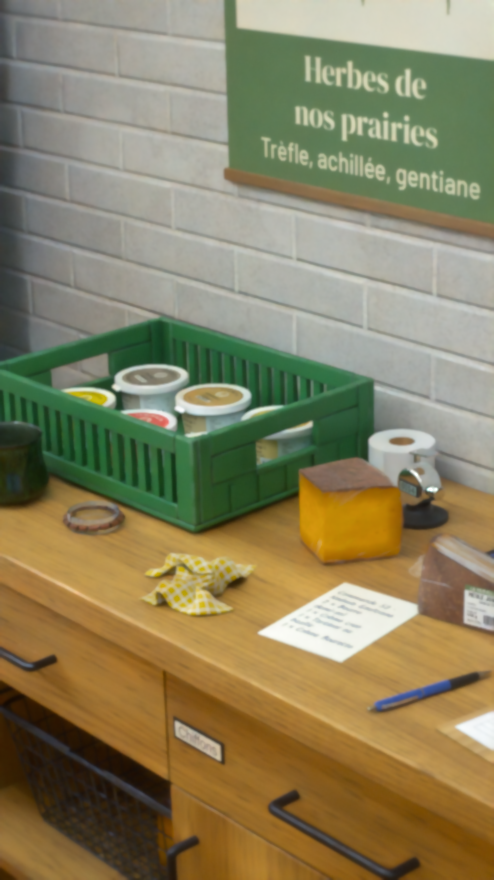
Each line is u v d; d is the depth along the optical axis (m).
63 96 2.608
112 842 2.350
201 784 1.873
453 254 2.106
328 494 1.943
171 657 1.819
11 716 2.331
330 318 2.296
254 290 2.395
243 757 1.803
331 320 2.295
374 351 2.249
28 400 2.226
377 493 1.954
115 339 2.408
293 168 2.265
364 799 1.673
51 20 2.583
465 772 1.561
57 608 1.962
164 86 2.428
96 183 2.601
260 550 2.015
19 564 2.001
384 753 1.602
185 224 2.470
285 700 1.693
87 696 2.001
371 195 2.173
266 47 2.246
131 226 2.564
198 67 2.365
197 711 1.844
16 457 2.124
